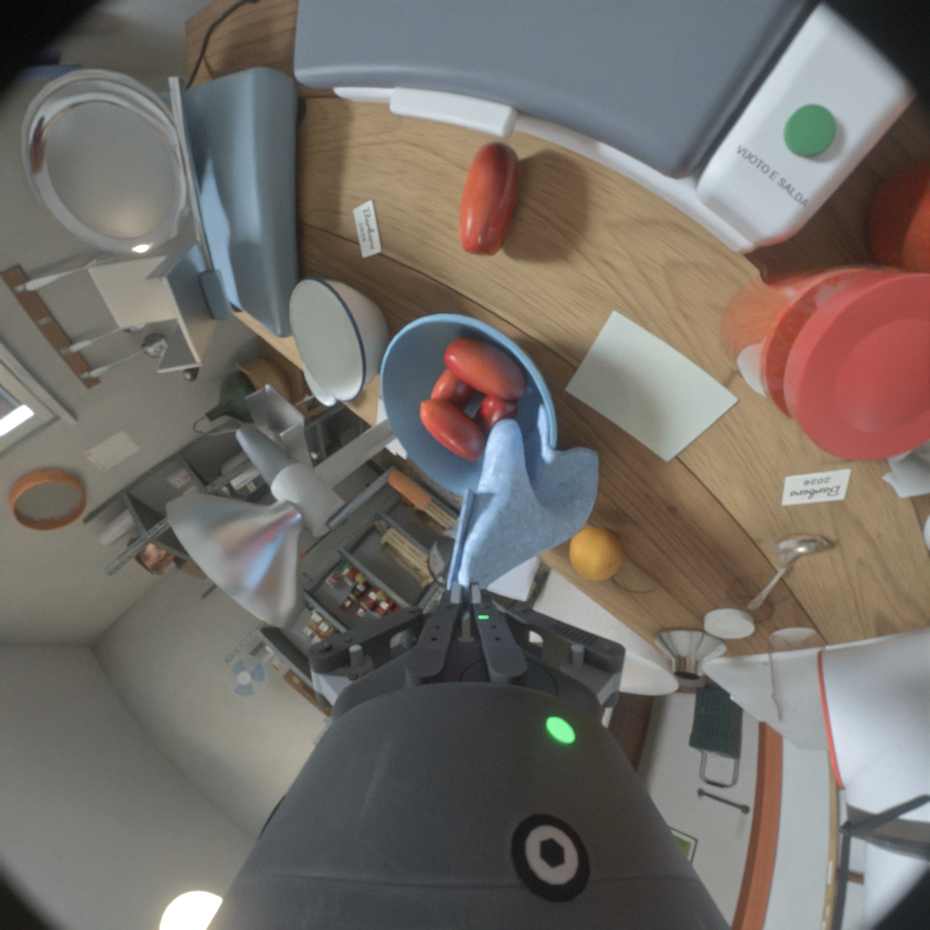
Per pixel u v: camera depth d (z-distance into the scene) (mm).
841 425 50
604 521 305
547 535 193
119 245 162
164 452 967
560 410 249
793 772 357
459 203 163
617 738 1857
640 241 124
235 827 722
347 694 61
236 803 814
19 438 355
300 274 306
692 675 314
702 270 113
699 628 314
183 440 1040
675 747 1607
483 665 78
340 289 221
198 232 203
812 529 147
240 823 754
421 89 76
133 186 123
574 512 233
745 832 672
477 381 210
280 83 94
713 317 127
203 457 1216
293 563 245
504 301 207
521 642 111
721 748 1124
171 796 610
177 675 1063
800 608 187
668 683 833
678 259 118
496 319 223
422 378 294
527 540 184
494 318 223
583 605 1159
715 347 137
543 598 1510
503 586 1568
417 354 259
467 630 1958
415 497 349
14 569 398
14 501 350
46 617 561
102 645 898
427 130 126
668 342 156
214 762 897
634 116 51
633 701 2118
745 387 138
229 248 250
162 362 245
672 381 170
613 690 72
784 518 163
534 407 258
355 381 346
